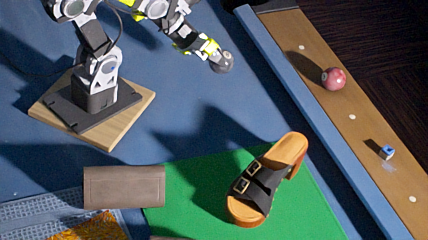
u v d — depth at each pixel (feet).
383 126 5.385
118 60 4.945
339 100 5.508
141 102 5.287
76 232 4.486
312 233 4.766
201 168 5.003
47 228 4.475
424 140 9.180
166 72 5.632
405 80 9.941
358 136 5.271
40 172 4.778
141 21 6.012
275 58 5.734
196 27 6.069
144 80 5.533
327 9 10.799
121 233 4.530
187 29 5.035
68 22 5.861
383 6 11.080
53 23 5.825
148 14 4.752
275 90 5.683
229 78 5.697
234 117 5.409
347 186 5.110
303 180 5.072
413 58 10.307
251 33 5.911
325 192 5.041
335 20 10.641
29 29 5.731
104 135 5.012
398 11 11.051
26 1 5.962
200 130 5.264
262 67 5.848
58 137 5.009
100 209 4.603
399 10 11.074
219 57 5.139
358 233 4.838
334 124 5.325
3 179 4.692
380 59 10.174
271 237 4.693
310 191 5.012
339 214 4.925
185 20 5.073
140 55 5.721
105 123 5.091
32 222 4.488
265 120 5.437
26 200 4.594
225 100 5.519
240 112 5.455
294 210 4.875
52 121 5.029
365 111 5.468
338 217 4.906
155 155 5.034
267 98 5.606
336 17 10.696
